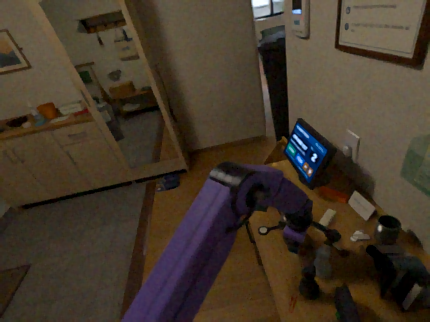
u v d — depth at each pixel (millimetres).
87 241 1958
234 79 2384
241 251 1615
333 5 765
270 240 766
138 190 2423
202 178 2392
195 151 2804
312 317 567
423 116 550
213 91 2425
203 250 281
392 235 653
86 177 2339
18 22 1895
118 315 1408
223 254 318
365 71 700
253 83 2434
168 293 268
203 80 2349
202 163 2624
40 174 2251
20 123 2145
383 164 729
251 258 1558
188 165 2578
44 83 2173
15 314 1535
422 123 558
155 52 2150
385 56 593
